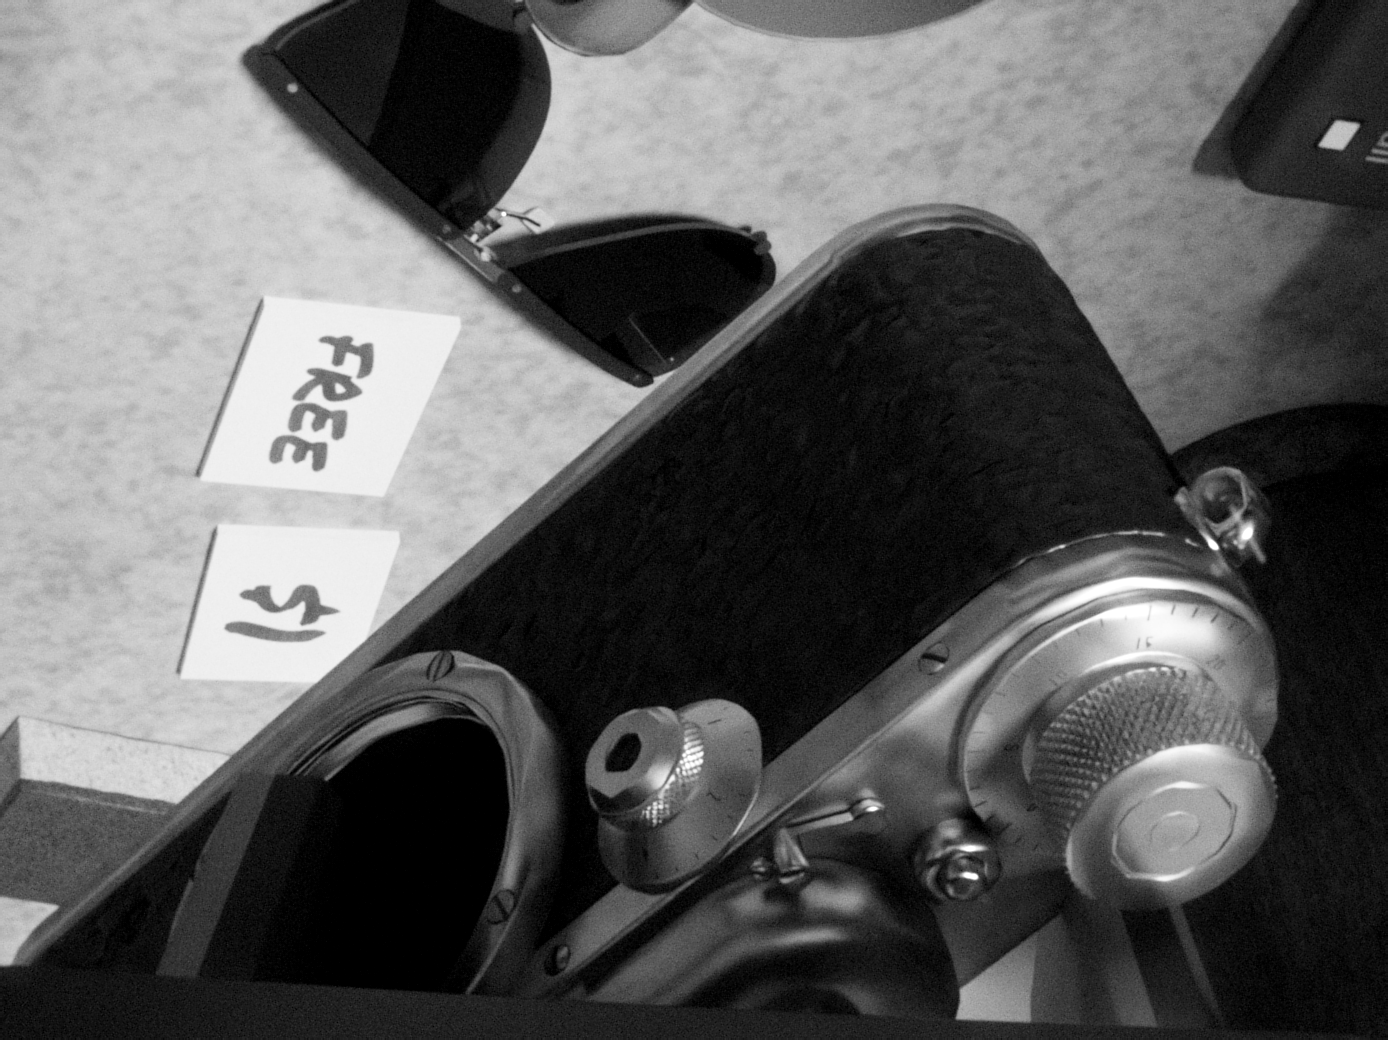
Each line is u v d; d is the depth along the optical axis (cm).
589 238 64.2
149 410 66.8
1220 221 67.1
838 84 61.3
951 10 48.5
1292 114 61.9
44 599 72.3
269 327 64.5
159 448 68.0
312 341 65.2
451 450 69.8
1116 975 21.8
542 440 70.0
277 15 57.2
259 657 75.3
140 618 73.6
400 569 73.6
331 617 74.3
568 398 68.8
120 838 77.8
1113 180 65.3
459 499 71.5
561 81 60.0
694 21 59.1
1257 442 73.2
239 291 63.8
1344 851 66.5
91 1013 18.1
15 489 68.4
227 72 58.2
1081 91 62.7
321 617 74.3
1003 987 86.0
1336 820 66.9
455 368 67.2
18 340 64.0
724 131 62.0
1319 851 66.8
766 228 64.9
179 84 58.3
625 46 49.2
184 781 78.1
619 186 62.9
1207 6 61.0
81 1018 18.1
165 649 74.9
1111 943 22.3
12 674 74.8
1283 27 61.9
